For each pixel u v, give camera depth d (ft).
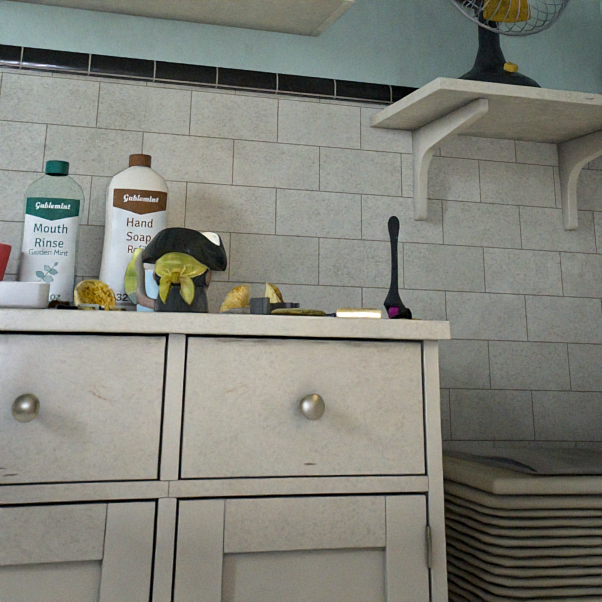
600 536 3.863
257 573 3.239
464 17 5.785
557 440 5.153
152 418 3.260
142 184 4.567
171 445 3.250
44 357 3.217
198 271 3.477
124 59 5.029
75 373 3.230
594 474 4.007
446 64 5.648
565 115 5.000
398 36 5.608
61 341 3.247
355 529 3.352
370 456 3.440
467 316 5.211
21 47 4.892
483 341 5.195
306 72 5.361
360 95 5.368
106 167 4.867
